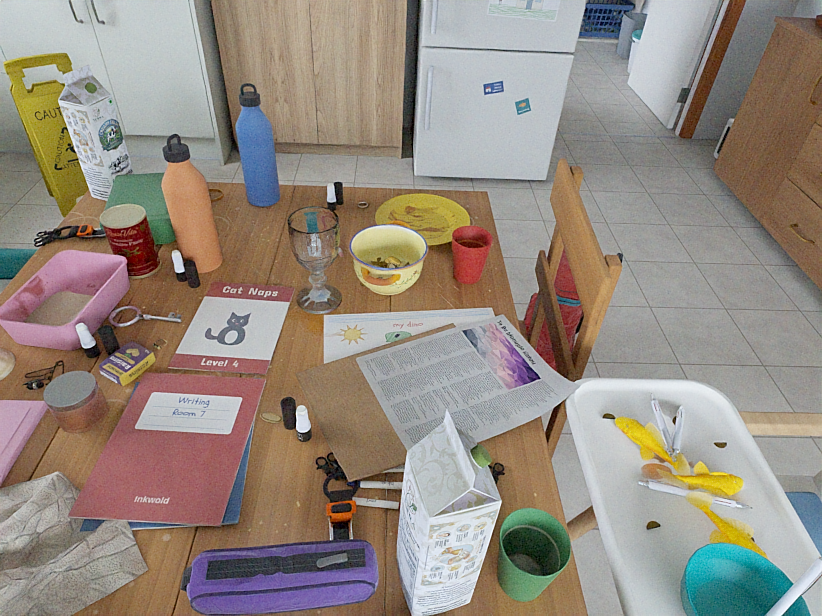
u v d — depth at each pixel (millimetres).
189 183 917
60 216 2478
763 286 2325
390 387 834
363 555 590
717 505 705
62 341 846
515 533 625
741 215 2761
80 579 611
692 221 2696
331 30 2602
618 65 4476
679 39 3392
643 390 844
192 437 747
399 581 626
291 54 2670
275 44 2639
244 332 911
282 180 2814
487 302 1002
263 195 1191
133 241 959
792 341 2075
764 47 3109
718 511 699
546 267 1209
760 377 1927
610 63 4506
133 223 941
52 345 857
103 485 688
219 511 669
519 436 784
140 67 2574
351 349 897
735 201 2866
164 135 2791
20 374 827
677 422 776
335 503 677
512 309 991
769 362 1985
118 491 683
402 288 981
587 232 919
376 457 734
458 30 2378
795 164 2358
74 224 1128
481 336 931
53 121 2296
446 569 522
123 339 891
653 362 1958
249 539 655
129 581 612
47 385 742
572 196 1014
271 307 961
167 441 741
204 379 826
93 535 631
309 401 806
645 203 2807
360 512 687
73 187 2435
